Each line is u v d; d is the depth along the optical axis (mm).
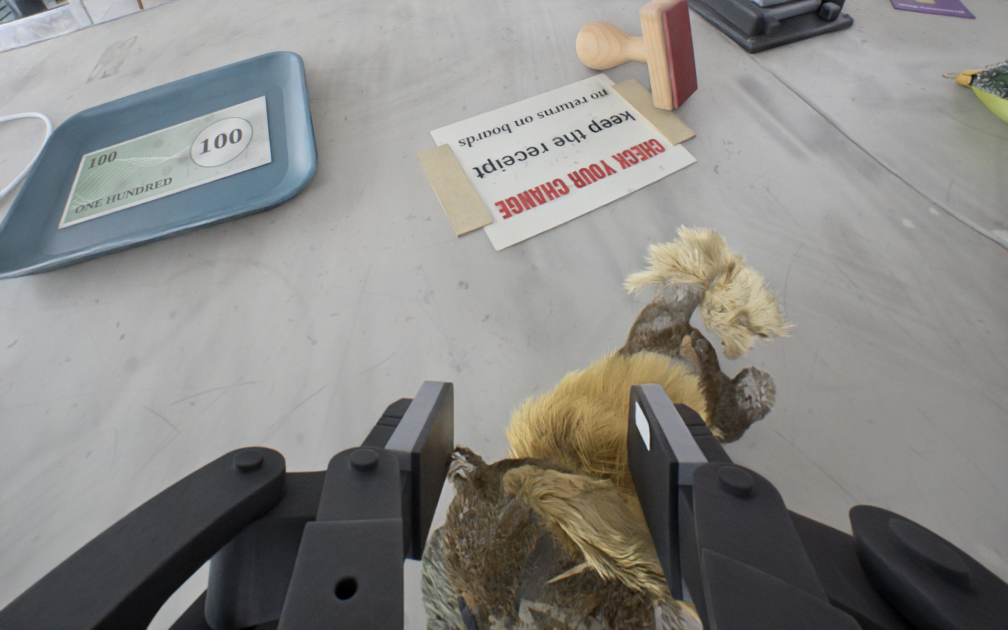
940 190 207
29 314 199
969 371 148
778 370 155
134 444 154
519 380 168
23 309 202
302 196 252
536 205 232
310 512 62
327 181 259
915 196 206
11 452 155
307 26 400
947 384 146
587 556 77
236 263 220
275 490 63
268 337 189
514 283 202
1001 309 163
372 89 320
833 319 166
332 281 210
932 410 140
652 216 221
